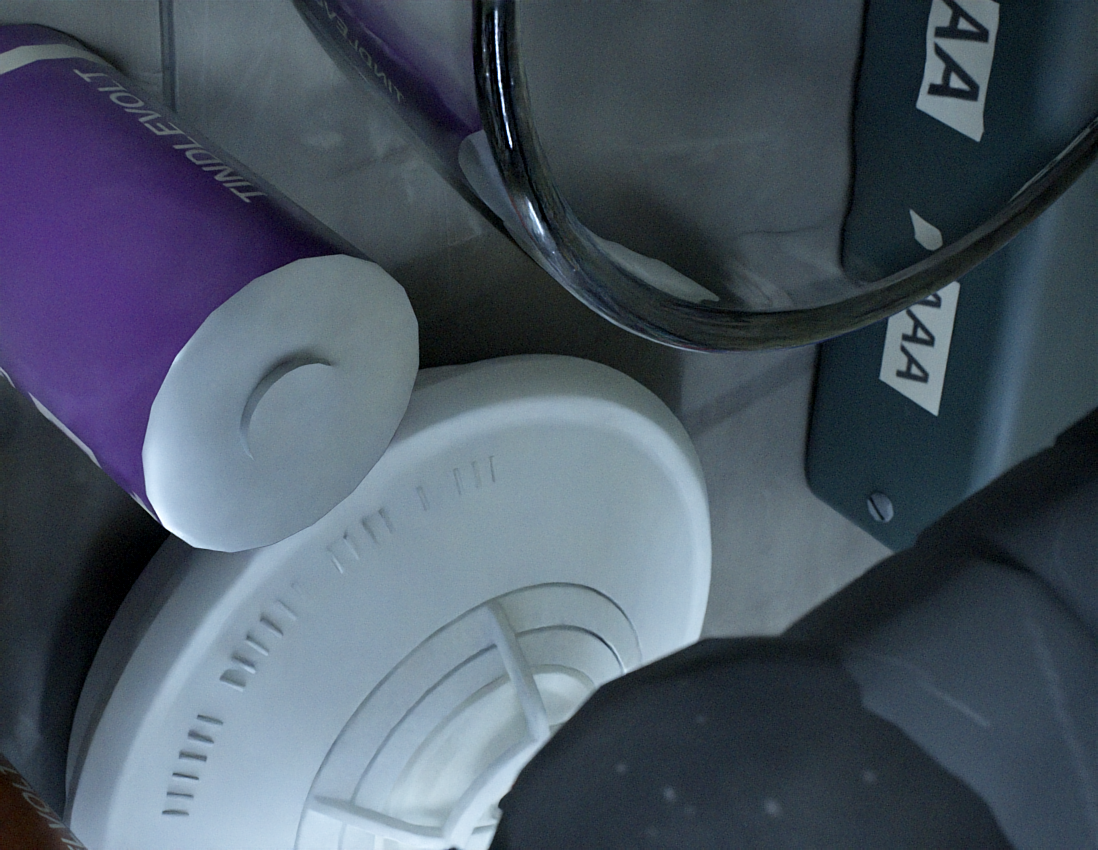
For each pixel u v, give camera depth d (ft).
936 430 1.319
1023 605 0.297
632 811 0.293
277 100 1.070
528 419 1.170
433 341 1.201
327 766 1.147
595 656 1.211
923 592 0.308
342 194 1.119
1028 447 1.302
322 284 0.846
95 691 1.165
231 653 1.120
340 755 1.146
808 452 1.420
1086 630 0.297
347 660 1.135
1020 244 1.227
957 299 1.273
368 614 1.134
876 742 0.292
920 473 1.341
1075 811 0.290
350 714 1.141
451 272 1.185
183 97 1.039
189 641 1.109
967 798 0.290
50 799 1.199
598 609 1.207
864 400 1.357
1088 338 1.285
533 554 1.174
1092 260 1.251
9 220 0.894
